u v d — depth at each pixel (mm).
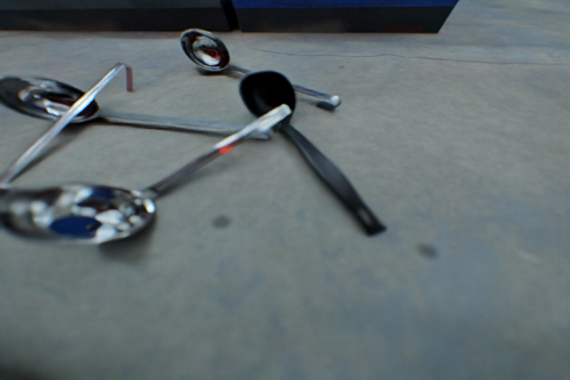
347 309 131
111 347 121
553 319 124
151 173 216
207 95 331
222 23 564
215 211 183
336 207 182
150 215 176
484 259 149
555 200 180
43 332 127
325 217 175
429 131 252
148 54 475
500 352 115
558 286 136
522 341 118
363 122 268
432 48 449
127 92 346
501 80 338
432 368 111
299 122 272
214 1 512
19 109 241
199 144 247
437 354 115
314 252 156
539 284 137
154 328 127
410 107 290
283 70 390
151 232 170
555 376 108
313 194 192
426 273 143
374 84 341
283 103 270
